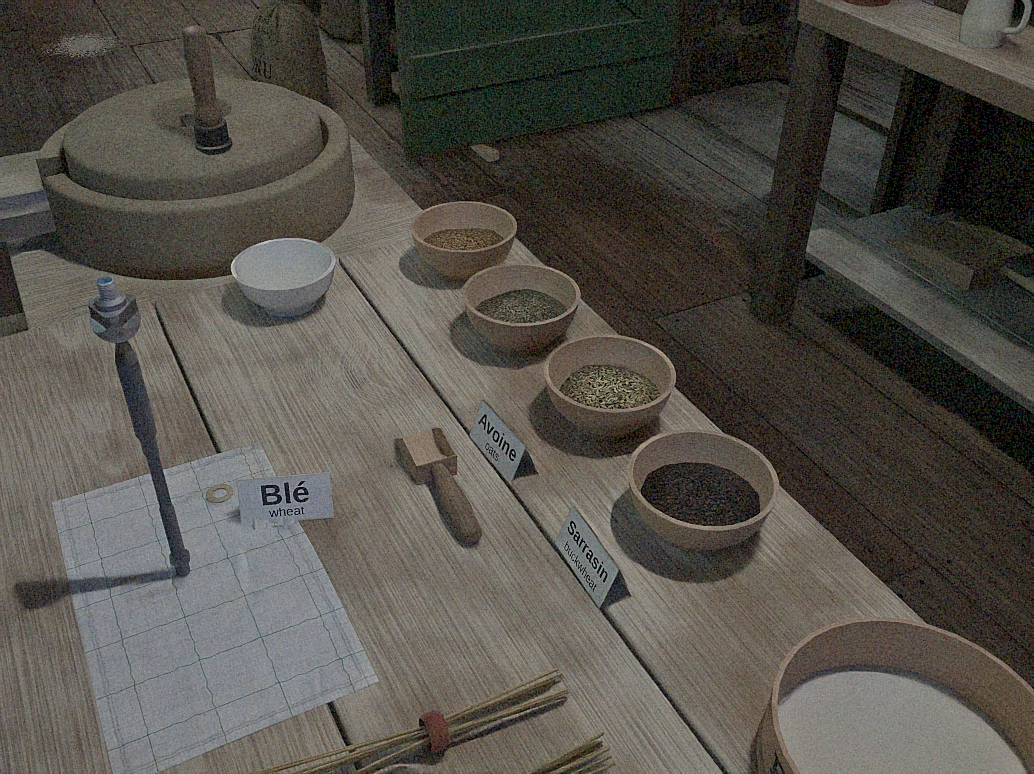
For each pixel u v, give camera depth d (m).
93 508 0.963
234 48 4.224
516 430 1.062
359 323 1.220
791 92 2.282
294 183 1.486
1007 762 0.745
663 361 1.065
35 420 1.068
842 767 0.740
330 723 0.780
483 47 3.226
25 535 0.935
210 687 0.804
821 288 2.745
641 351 1.088
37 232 1.527
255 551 0.921
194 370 1.141
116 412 1.080
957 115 2.496
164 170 1.441
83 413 1.078
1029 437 2.252
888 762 0.744
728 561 0.917
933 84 2.682
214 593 0.881
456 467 1.000
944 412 2.321
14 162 1.798
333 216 1.580
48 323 1.393
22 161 1.802
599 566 0.875
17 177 1.751
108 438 1.046
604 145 3.482
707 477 0.940
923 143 2.749
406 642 0.842
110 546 0.924
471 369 1.147
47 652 0.831
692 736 0.774
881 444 2.230
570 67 3.416
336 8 4.202
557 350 1.074
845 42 2.185
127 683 0.806
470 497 0.981
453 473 1.004
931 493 2.107
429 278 1.304
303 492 0.944
